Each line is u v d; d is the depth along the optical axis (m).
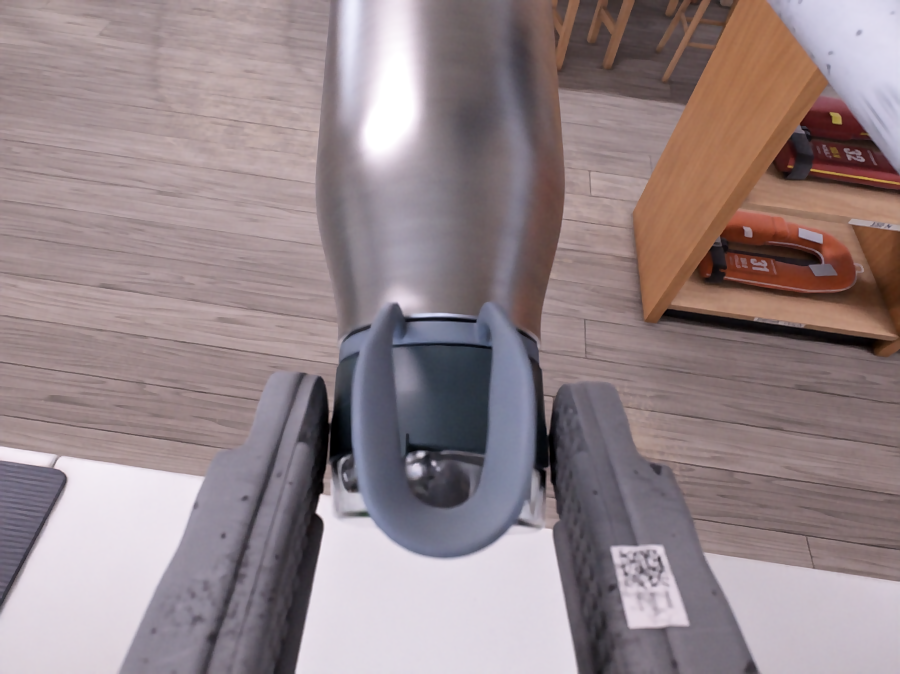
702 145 1.441
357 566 0.384
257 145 2.019
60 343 1.498
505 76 0.128
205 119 2.082
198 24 2.454
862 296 1.669
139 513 0.394
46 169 1.872
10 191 1.802
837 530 1.357
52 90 2.115
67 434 1.356
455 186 0.118
